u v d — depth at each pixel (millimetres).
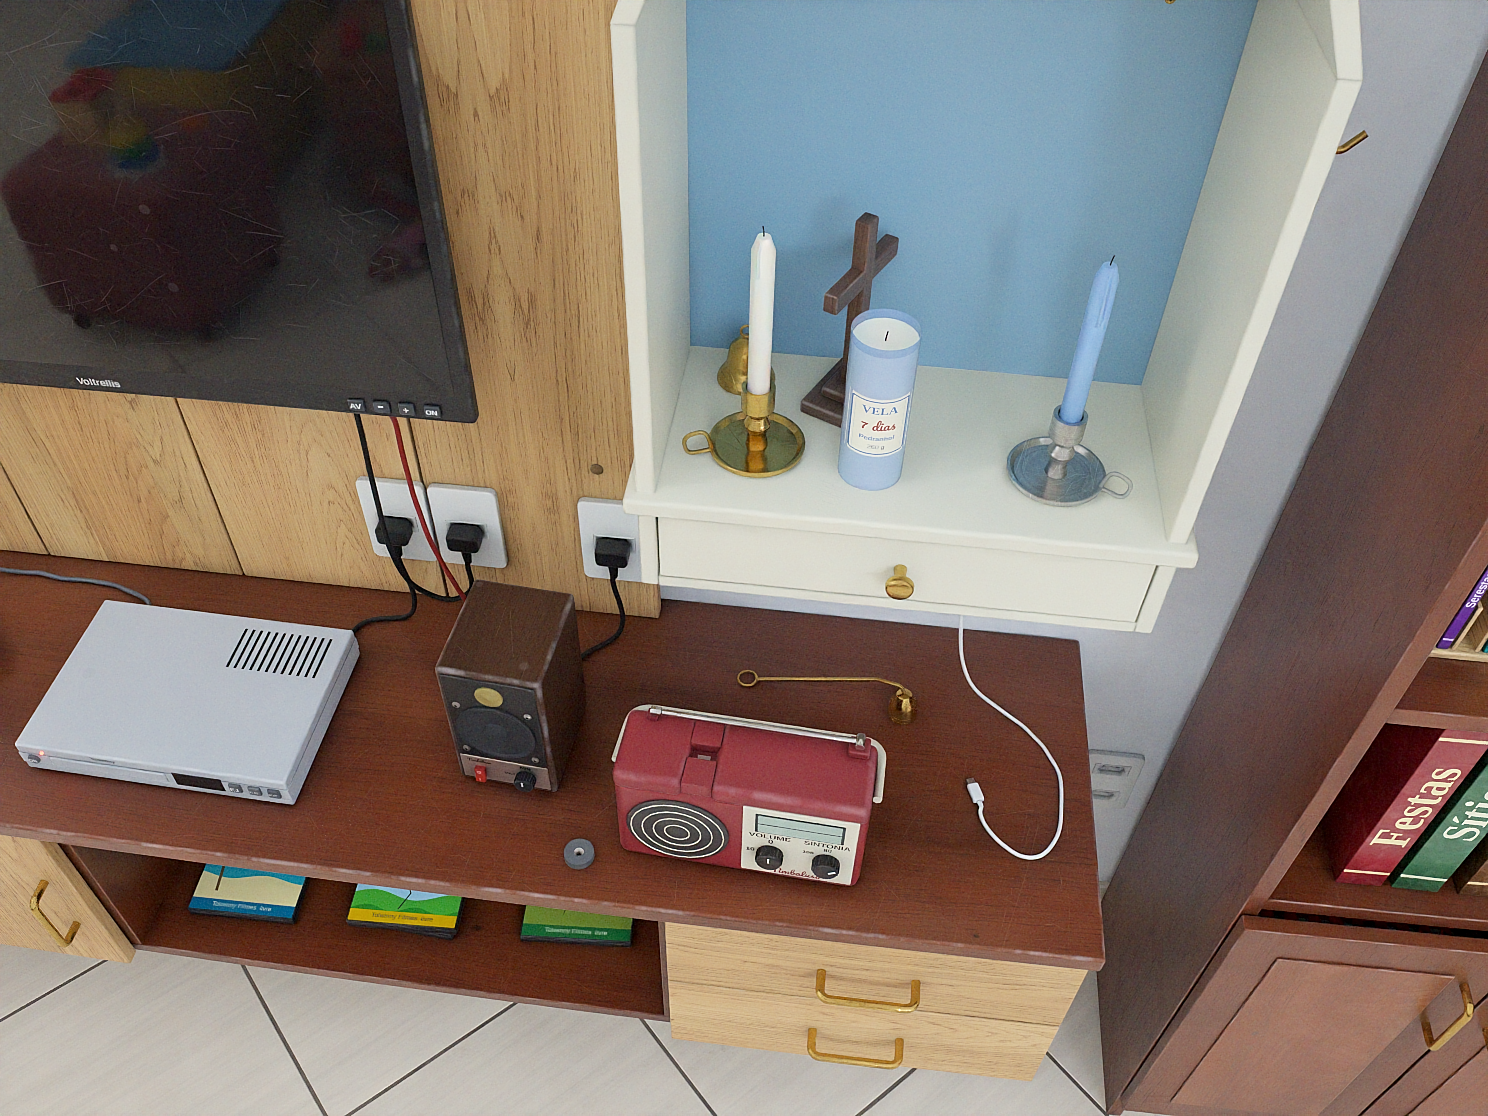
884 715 1373
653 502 1053
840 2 947
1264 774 1231
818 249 1107
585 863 1233
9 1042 1720
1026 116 994
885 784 1311
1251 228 880
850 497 1059
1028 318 1132
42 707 1306
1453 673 1038
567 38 969
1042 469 1080
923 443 1108
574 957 1493
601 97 1002
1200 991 1357
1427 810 1153
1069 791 1308
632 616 1466
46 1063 1701
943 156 1029
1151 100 972
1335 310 1099
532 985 1468
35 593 1477
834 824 1138
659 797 1158
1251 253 875
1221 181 964
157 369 1140
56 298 1093
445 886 1227
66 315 1106
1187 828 1462
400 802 1288
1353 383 1104
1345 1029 1372
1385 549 1008
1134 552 1024
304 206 994
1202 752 1435
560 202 1077
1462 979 1269
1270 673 1243
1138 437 1119
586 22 958
